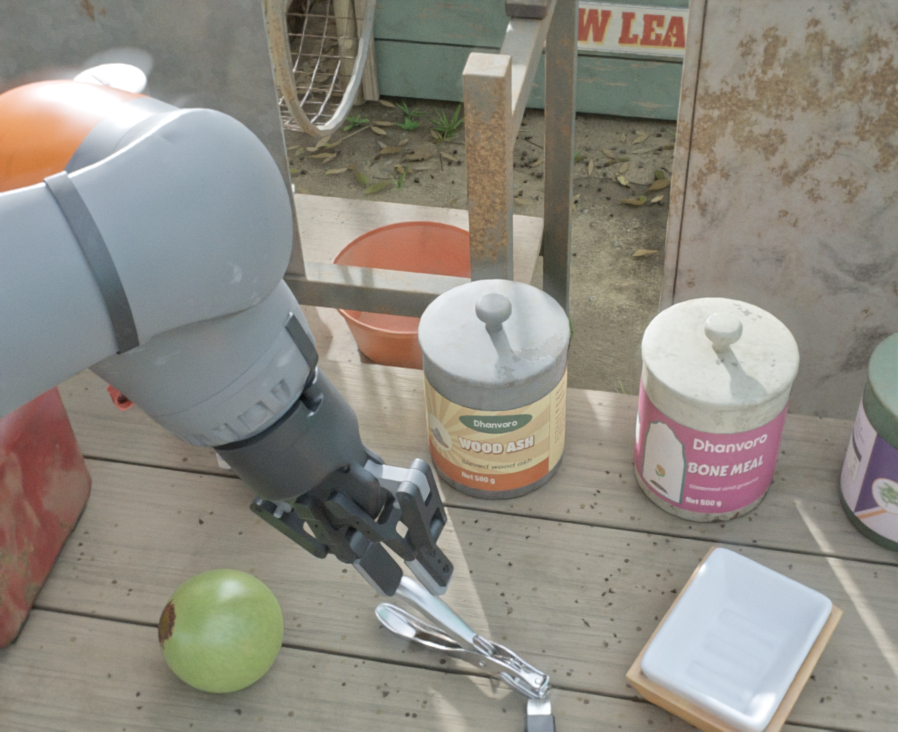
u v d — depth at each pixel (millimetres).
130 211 547
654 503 953
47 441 873
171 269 559
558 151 1619
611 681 845
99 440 1011
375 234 1589
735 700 807
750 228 1084
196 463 991
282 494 711
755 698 805
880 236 1065
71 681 854
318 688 846
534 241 1703
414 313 1218
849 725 818
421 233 1599
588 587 899
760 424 869
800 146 1019
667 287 1147
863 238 1070
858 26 938
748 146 1028
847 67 962
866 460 887
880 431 860
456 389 882
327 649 869
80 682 853
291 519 790
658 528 936
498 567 914
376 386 1048
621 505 952
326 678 851
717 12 951
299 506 749
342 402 724
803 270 1105
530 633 873
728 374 862
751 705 801
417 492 714
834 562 910
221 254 580
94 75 884
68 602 900
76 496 926
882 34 939
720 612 855
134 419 1027
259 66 1059
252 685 849
